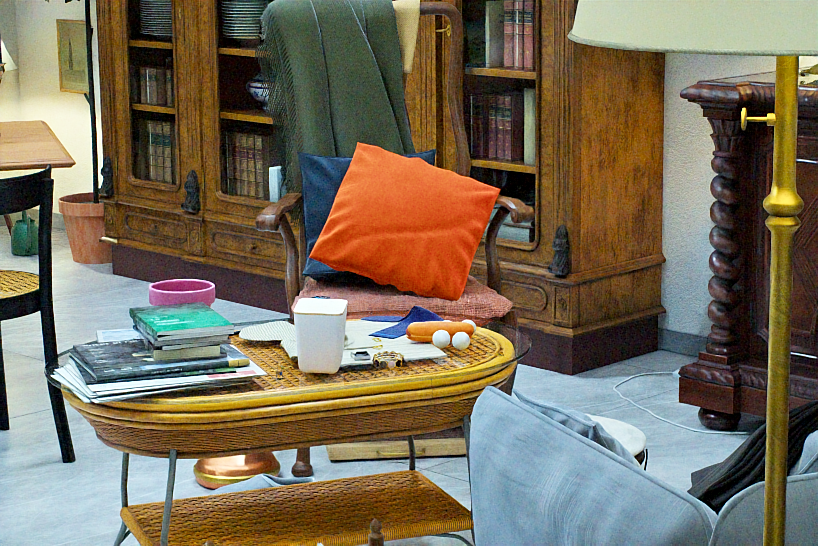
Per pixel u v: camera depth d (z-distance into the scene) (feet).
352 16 16.919
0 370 17.191
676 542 8.196
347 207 15.999
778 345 6.218
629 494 8.623
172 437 12.320
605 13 5.764
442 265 15.805
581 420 9.878
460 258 15.897
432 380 12.678
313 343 12.576
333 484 14.145
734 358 16.995
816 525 7.975
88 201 25.580
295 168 17.102
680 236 19.697
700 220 19.487
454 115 17.273
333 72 16.901
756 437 9.340
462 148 17.264
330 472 16.033
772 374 6.247
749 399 16.786
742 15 5.431
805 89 16.117
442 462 16.273
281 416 12.362
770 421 6.281
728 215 16.750
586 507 8.881
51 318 16.260
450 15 17.177
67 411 17.988
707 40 5.475
